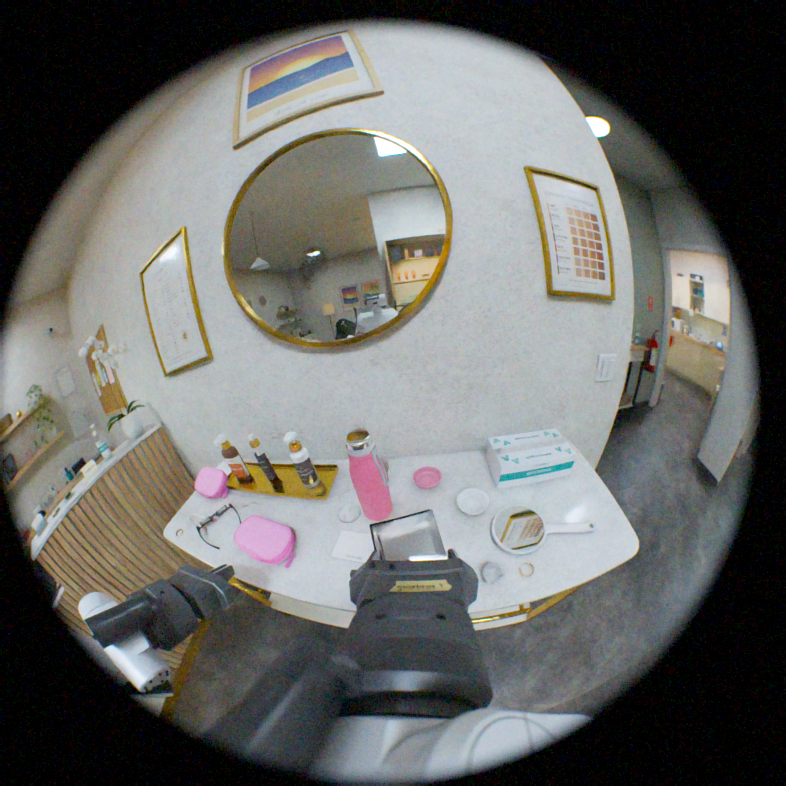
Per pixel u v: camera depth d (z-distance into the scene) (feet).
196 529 1.484
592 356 1.440
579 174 0.681
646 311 3.652
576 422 1.753
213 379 2.120
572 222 0.956
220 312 1.753
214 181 1.096
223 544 1.361
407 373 1.809
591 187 0.691
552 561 0.862
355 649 0.209
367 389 1.923
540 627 1.669
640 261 2.947
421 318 1.595
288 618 2.627
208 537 1.414
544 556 0.917
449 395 1.843
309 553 1.310
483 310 1.490
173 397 2.382
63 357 2.154
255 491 1.905
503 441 1.687
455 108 0.645
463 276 1.403
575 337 1.413
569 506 1.143
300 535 1.460
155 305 1.748
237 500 1.855
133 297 1.733
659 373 4.185
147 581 1.464
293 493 1.883
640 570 1.308
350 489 1.859
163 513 2.322
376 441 2.160
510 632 1.825
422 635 0.220
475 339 1.601
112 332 2.062
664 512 1.774
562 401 1.689
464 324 1.564
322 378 1.933
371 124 0.848
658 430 3.745
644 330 3.977
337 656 0.170
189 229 1.342
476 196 1.087
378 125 0.851
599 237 0.924
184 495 2.865
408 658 0.171
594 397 1.599
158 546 2.015
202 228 1.348
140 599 0.257
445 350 1.678
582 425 1.754
